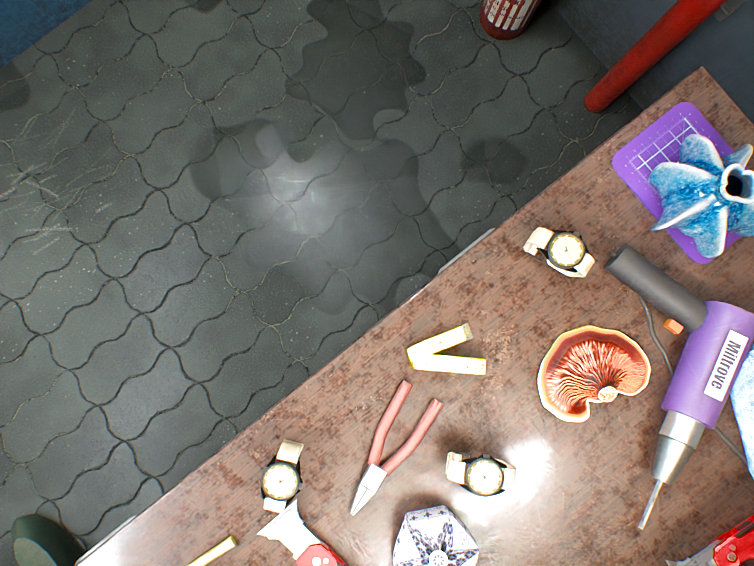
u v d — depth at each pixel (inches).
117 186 67.63
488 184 68.18
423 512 31.46
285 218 67.65
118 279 67.00
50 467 65.67
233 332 66.80
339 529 32.57
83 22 68.72
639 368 32.81
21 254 67.03
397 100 68.64
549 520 32.74
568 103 68.87
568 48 69.26
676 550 32.73
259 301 67.04
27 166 67.64
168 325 66.76
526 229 33.70
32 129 67.90
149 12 68.89
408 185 68.06
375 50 68.96
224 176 67.85
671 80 61.77
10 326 66.54
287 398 32.96
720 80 56.40
